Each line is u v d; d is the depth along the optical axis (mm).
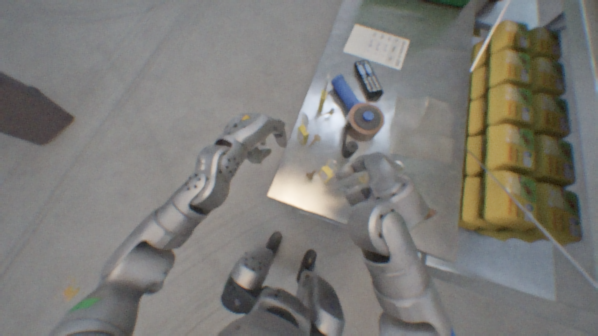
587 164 331
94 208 1209
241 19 1721
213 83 1506
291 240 1156
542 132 552
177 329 1018
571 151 517
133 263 239
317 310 463
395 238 189
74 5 1772
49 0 1792
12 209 1205
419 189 524
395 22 718
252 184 1260
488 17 968
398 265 189
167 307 1049
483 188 556
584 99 364
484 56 712
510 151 517
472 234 650
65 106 1437
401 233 191
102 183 1258
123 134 1368
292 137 571
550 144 523
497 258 627
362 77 615
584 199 1238
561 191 484
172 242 258
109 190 1244
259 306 401
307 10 1760
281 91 1485
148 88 1490
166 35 1659
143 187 1251
